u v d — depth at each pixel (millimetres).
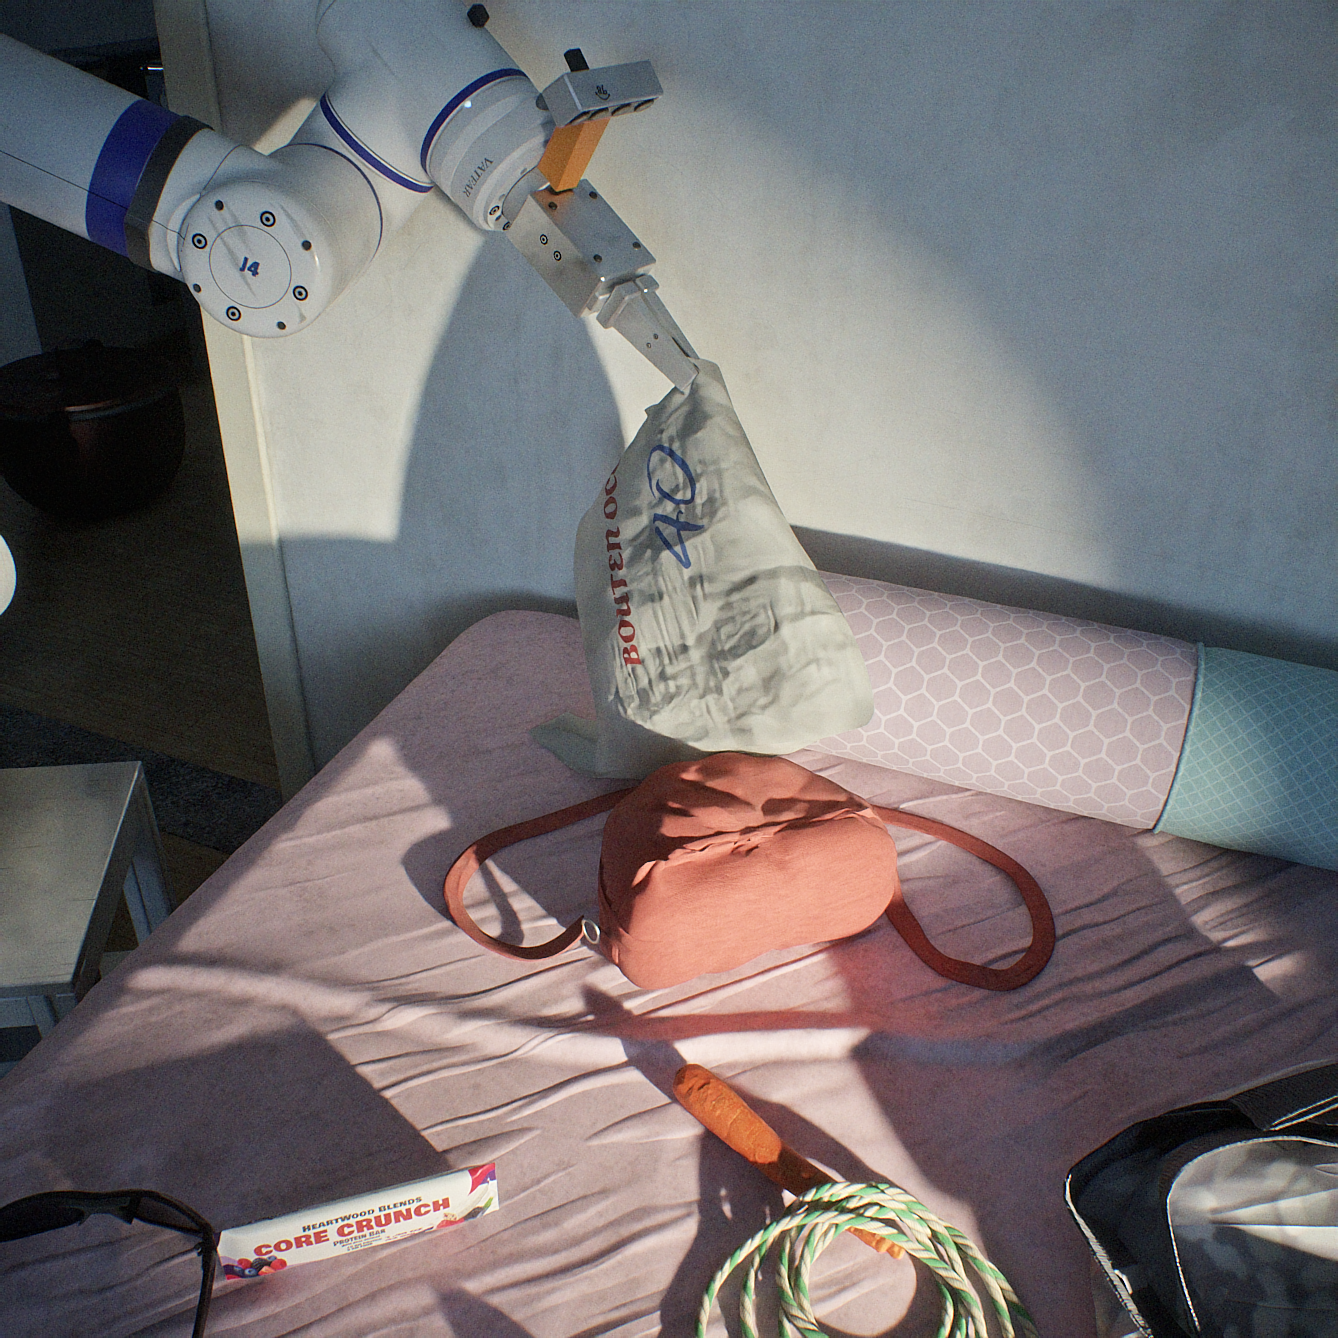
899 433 1074
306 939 863
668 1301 654
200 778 1885
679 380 863
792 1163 707
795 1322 636
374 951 856
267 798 1851
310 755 1570
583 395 1170
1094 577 1074
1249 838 938
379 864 933
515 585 1316
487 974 845
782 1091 774
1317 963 881
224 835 1778
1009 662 962
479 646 1196
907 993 845
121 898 1667
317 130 874
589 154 844
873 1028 811
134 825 1240
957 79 916
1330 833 906
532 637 1213
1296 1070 726
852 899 851
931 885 936
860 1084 780
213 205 747
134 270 3208
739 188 1018
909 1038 804
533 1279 661
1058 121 905
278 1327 631
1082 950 884
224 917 879
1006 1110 765
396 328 1209
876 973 859
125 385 2498
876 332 1036
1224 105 860
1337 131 842
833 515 1137
